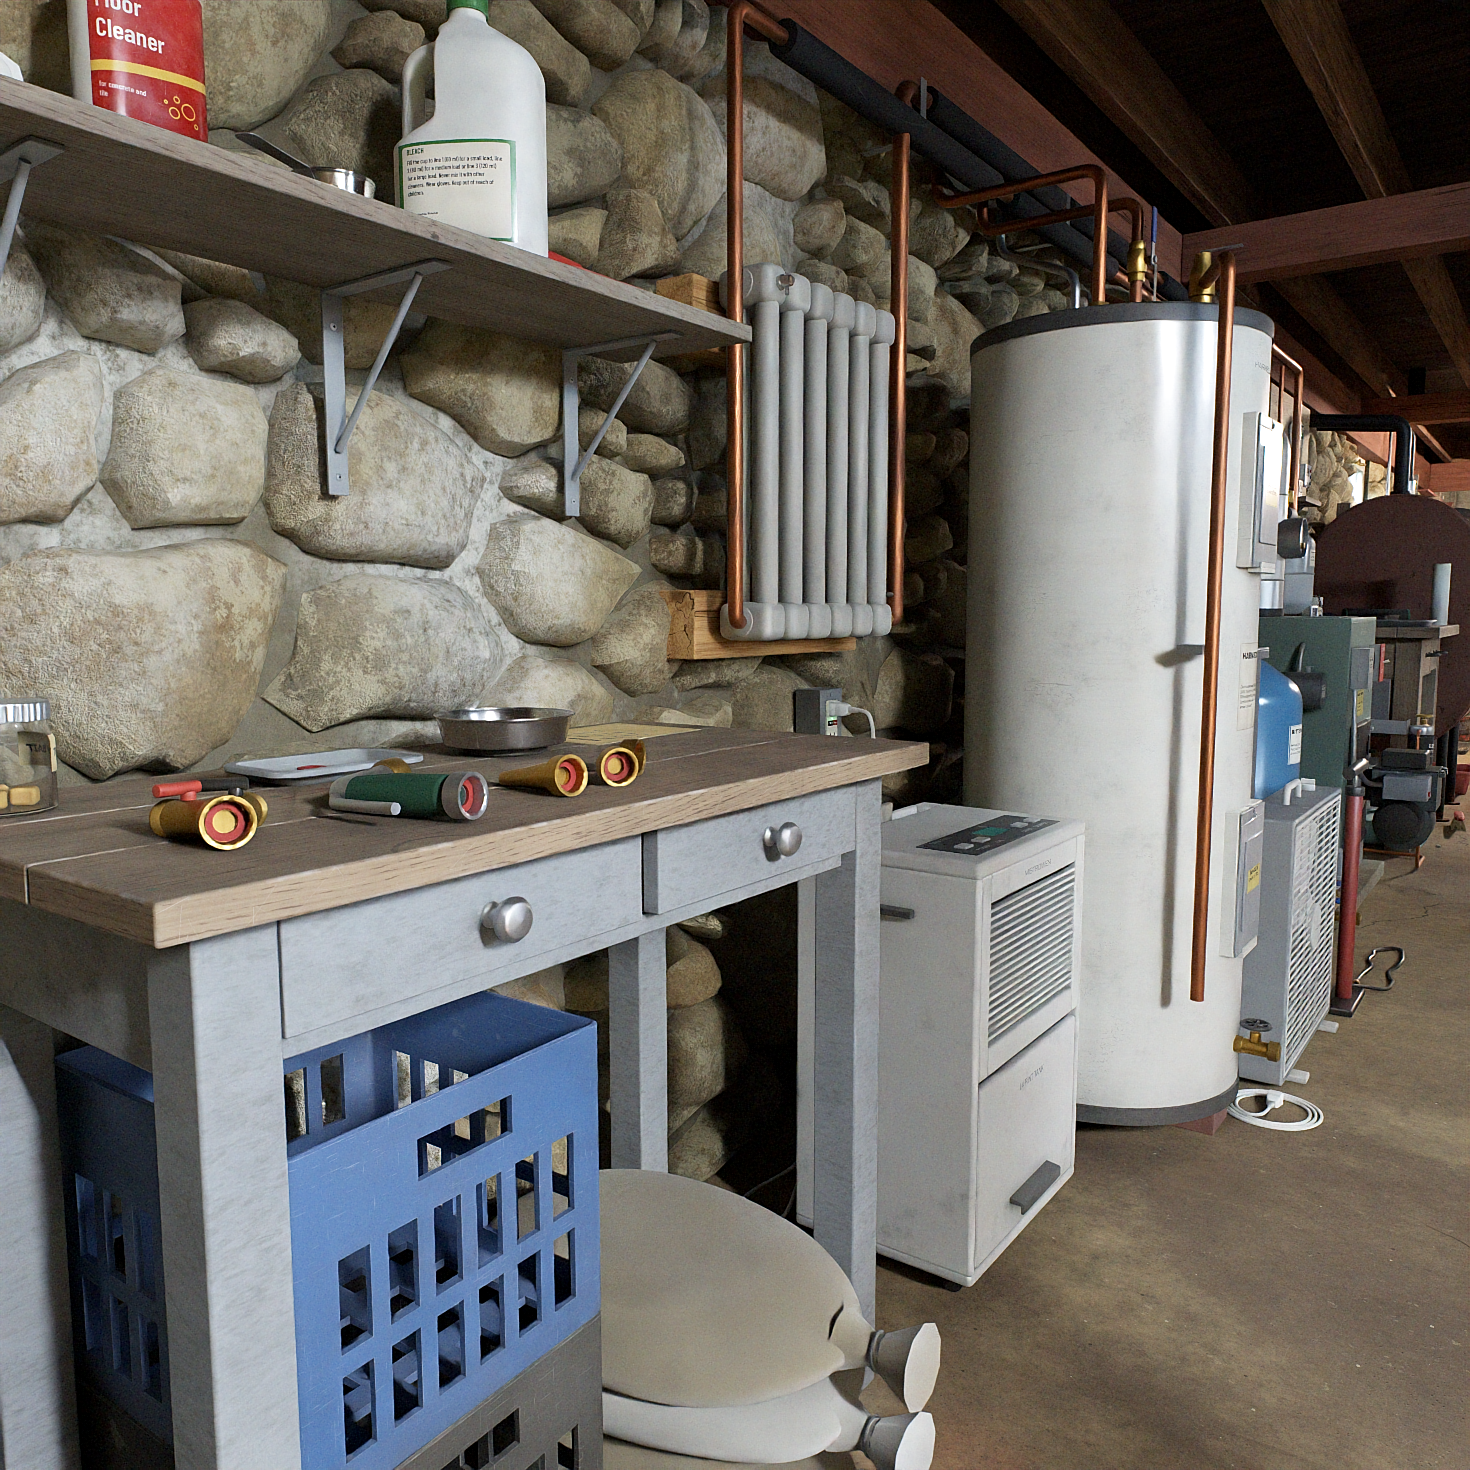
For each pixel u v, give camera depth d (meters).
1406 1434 1.306
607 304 1.244
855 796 1.281
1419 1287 1.588
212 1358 0.694
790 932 1.992
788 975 2.049
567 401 1.471
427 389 1.354
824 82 1.719
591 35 1.510
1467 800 5.577
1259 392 1.904
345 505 1.237
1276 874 2.192
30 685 1.037
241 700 1.177
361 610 1.286
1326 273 4.603
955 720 2.521
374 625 1.288
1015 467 1.951
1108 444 1.853
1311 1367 1.421
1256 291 4.095
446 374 1.348
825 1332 1.114
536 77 1.146
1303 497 4.437
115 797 0.947
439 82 1.121
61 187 0.896
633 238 1.587
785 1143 2.018
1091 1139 2.031
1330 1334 1.485
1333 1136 2.041
